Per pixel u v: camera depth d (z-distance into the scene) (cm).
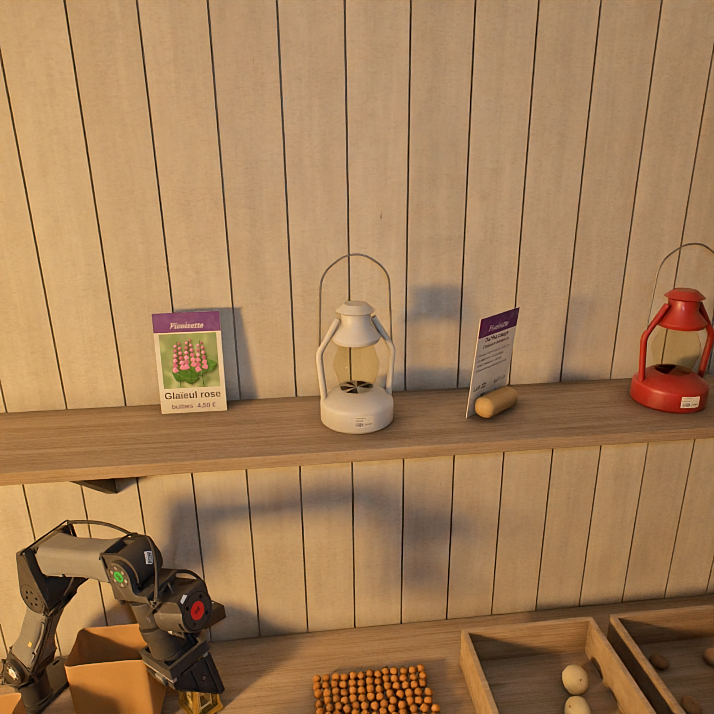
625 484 134.1
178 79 97.8
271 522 127.1
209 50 97.0
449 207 109.6
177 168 102.2
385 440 99.6
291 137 102.7
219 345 109.3
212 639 135.3
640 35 103.6
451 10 99.0
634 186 112.1
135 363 112.5
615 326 121.1
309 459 96.1
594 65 104.6
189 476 121.4
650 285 119.0
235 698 120.9
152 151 100.9
